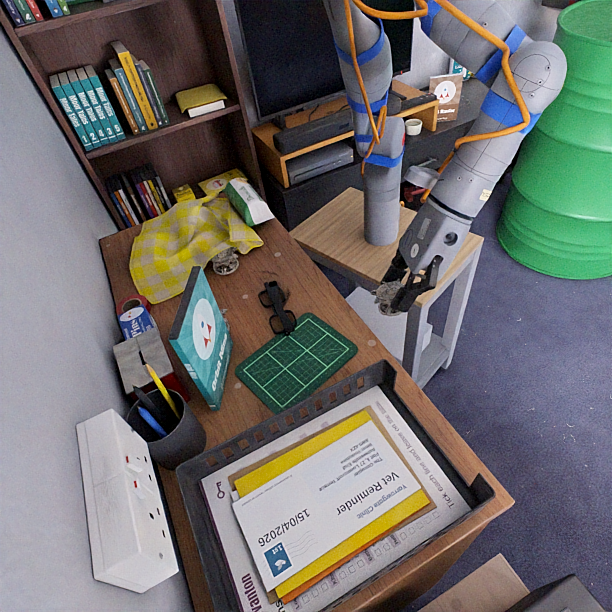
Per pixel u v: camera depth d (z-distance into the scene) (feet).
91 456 1.225
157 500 1.347
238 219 3.104
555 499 3.961
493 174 1.739
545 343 5.130
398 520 1.609
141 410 1.624
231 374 2.245
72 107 4.141
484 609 1.950
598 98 4.212
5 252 1.397
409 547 1.576
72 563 0.954
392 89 5.847
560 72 1.477
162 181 5.698
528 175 5.377
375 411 1.971
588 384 4.697
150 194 5.057
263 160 5.595
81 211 3.178
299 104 5.237
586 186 4.813
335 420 1.967
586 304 5.448
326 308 2.478
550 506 3.926
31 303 1.412
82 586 0.952
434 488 1.706
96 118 4.296
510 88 1.526
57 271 1.868
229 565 1.614
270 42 4.609
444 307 5.722
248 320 2.493
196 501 1.773
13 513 0.836
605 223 5.030
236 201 3.081
